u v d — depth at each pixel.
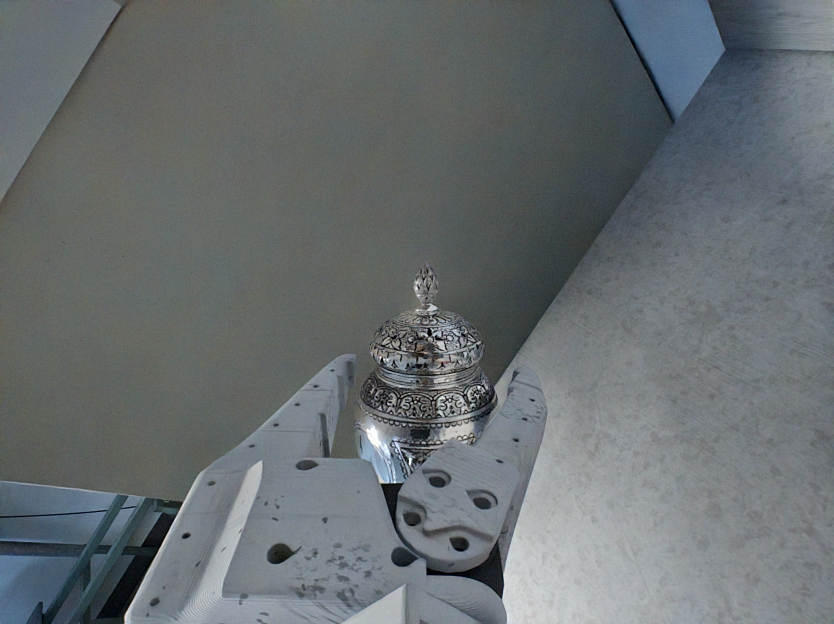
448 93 0.364
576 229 0.506
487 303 0.483
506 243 0.462
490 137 0.401
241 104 0.295
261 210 0.329
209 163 0.300
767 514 0.238
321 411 0.136
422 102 0.356
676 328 0.301
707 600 0.241
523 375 0.157
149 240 0.301
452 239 0.426
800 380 0.249
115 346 0.317
